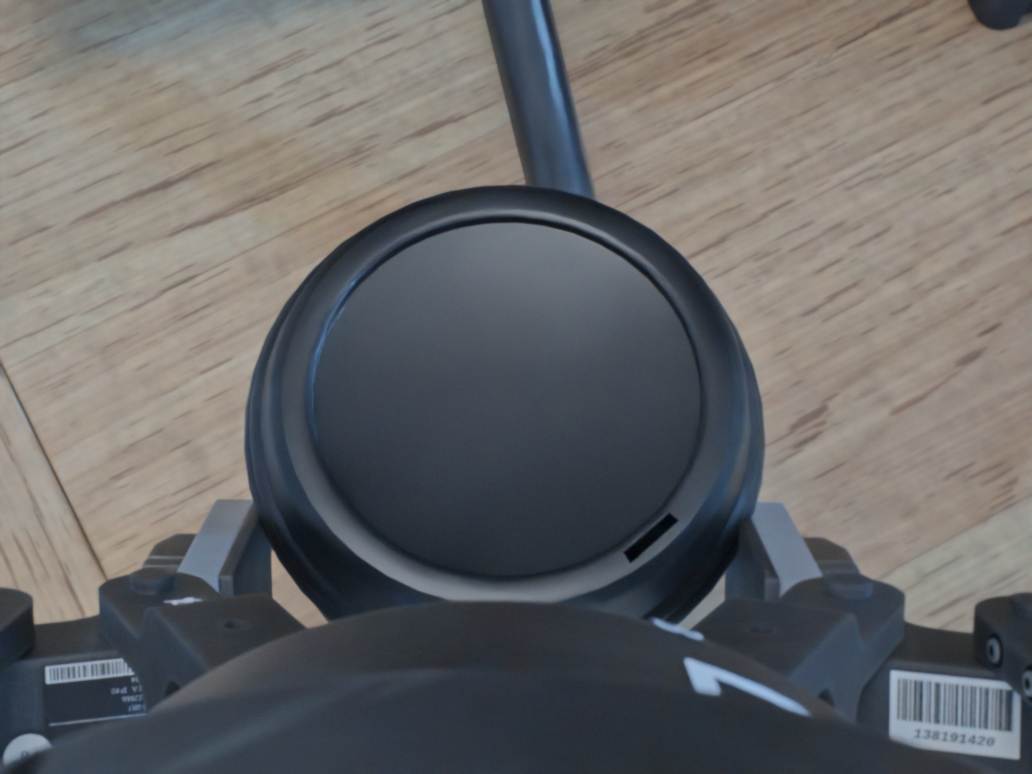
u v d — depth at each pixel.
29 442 0.350
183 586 0.213
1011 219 0.358
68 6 0.383
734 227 0.360
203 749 0.072
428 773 0.067
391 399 0.238
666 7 0.377
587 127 0.368
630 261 0.242
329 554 0.231
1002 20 0.369
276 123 0.371
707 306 0.237
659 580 0.228
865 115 0.367
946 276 0.354
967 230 0.358
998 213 0.359
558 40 0.341
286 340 0.240
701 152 0.366
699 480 0.228
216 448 0.348
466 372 0.238
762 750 0.071
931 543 0.336
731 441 0.230
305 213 0.364
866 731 0.076
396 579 0.227
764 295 0.355
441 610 0.124
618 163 0.365
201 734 0.074
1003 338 0.350
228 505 0.249
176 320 0.357
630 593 0.226
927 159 0.363
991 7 0.367
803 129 0.366
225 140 0.371
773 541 0.230
